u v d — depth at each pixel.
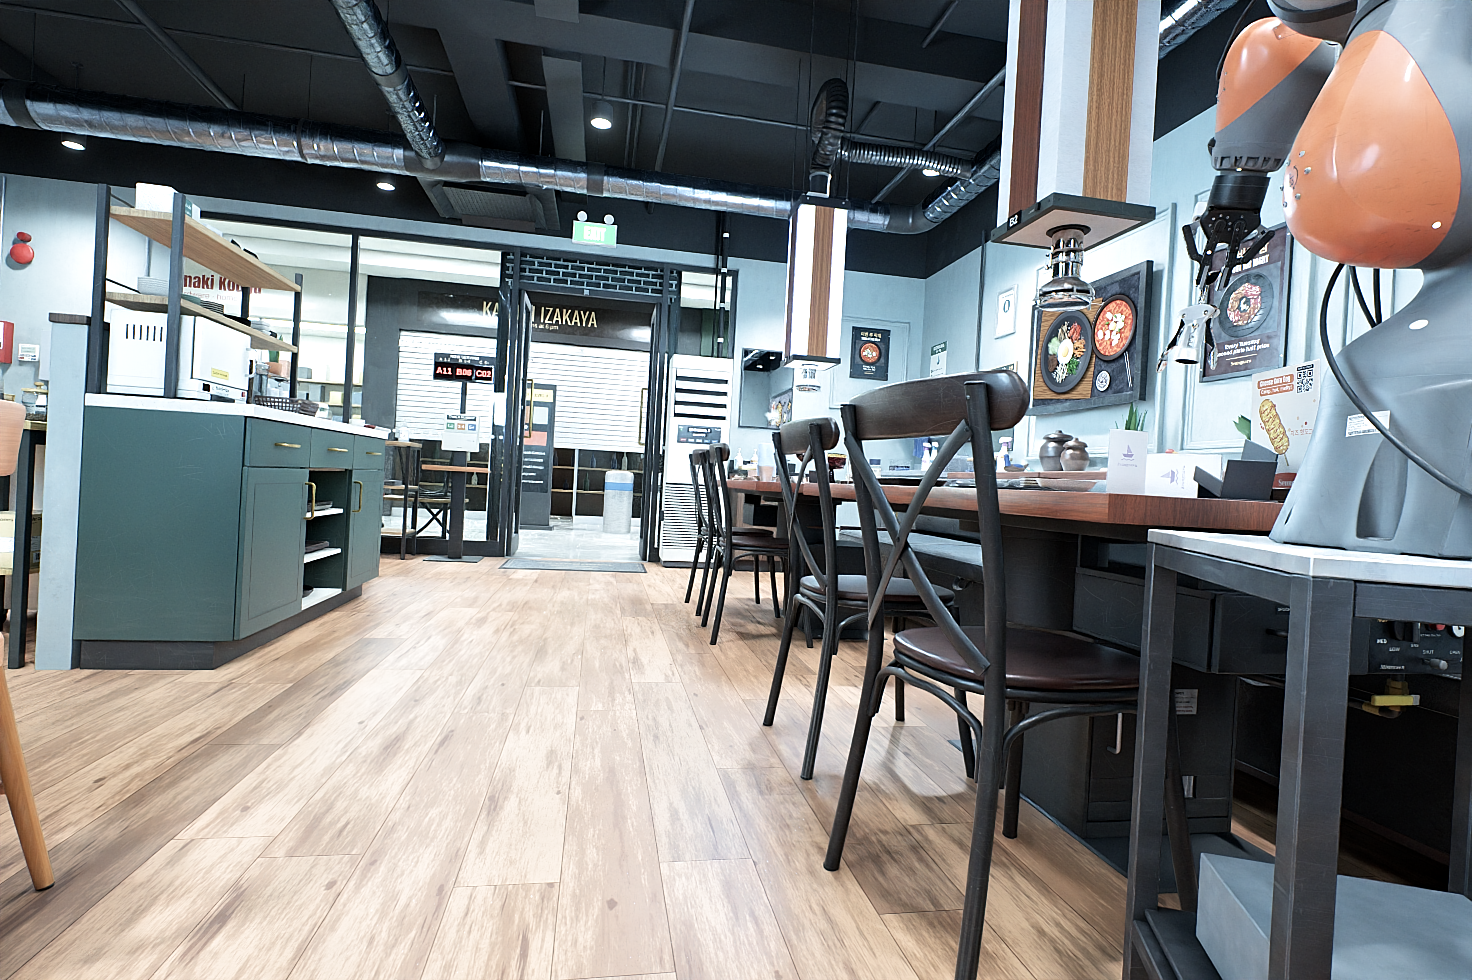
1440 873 1.502
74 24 4.437
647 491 6.294
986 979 1.094
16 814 1.168
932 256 6.581
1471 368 0.617
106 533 2.368
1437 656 1.139
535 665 2.728
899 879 1.363
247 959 1.048
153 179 5.516
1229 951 0.768
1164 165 3.852
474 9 3.682
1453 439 0.595
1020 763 1.513
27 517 2.345
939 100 4.290
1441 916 0.747
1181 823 1.154
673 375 5.931
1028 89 1.717
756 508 4.191
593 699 2.353
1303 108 1.053
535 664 2.742
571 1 3.500
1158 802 0.911
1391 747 1.465
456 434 5.661
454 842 1.407
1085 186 1.611
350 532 3.495
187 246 2.710
